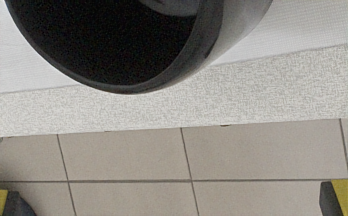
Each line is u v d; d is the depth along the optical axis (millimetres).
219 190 1550
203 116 427
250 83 406
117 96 458
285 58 391
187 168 1581
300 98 392
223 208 1555
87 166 1736
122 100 457
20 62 494
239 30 338
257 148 1476
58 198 1813
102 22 391
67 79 476
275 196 1480
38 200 1853
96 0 397
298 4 378
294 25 382
